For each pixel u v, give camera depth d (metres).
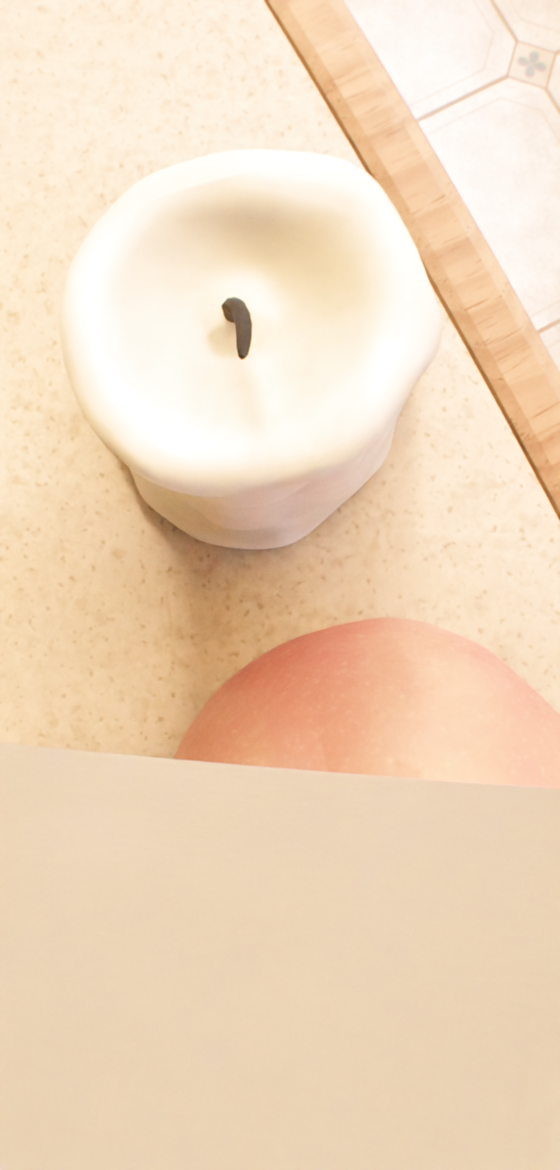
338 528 0.266
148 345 0.156
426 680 0.207
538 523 0.266
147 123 0.261
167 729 0.269
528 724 0.210
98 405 0.151
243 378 0.159
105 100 0.260
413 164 0.261
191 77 0.260
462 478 0.265
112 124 0.261
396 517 0.266
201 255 0.158
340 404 0.152
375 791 0.051
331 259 0.155
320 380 0.155
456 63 1.150
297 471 0.153
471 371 0.264
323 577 0.267
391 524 0.266
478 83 1.151
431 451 0.265
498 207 1.159
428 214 0.262
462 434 0.265
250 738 0.207
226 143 0.261
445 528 0.266
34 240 0.262
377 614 0.267
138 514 0.266
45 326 0.263
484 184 1.158
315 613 0.267
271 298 0.159
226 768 0.052
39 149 0.261
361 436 0.152
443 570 0.267
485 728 0.204
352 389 0.152
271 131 0.261
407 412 0.265
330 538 0.266
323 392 0.154
